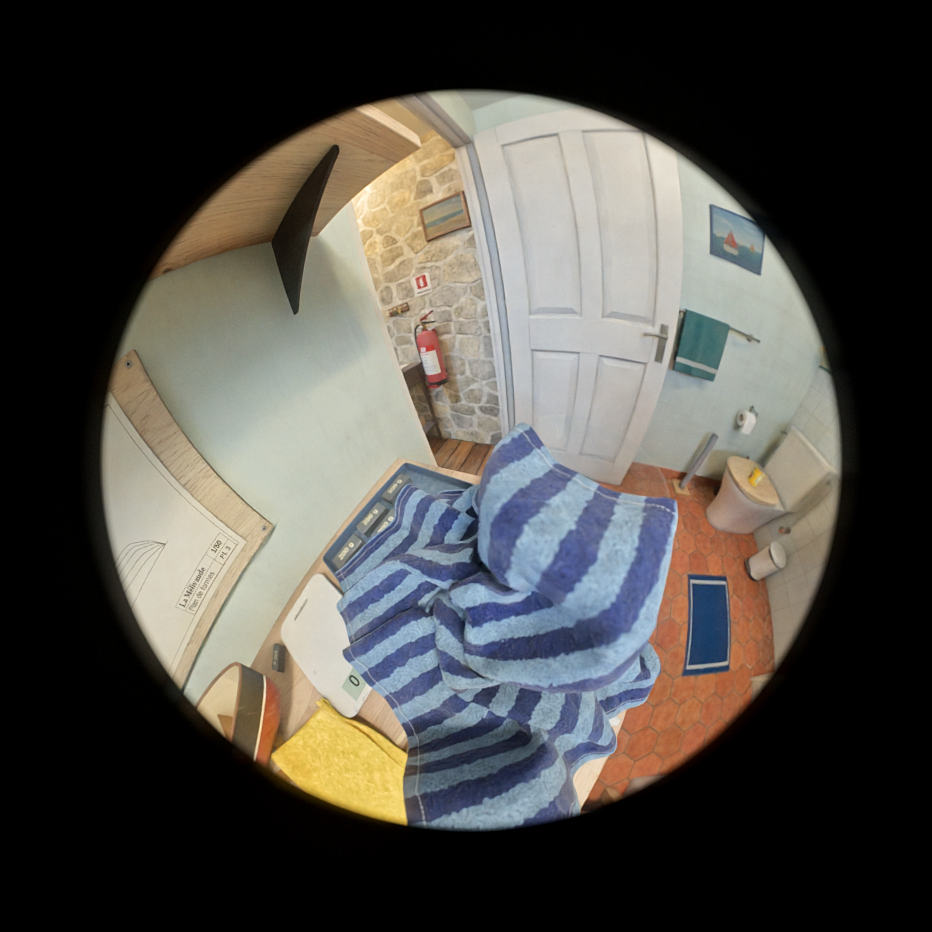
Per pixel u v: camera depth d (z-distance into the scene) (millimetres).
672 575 623
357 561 210
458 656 107
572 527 82
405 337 1279
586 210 286
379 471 355
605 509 92
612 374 741
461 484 294
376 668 106
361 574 197
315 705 73
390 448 372
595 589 61
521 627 102
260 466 158
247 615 112
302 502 219
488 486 109
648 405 724
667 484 1029
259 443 154
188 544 60
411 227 643
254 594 132
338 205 73
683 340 497
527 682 65
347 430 277
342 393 254
